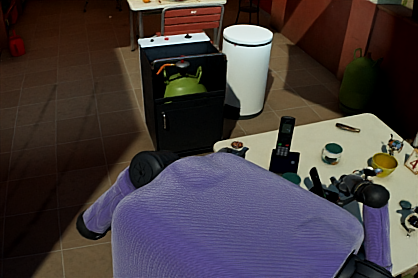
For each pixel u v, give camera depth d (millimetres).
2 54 3888
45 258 1813
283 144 1350
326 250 610
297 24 4076
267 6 4970
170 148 2381
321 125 1630
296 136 1558
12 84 3313
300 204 723
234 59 2654
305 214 697
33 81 3361
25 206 2102
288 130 1336
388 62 2861
